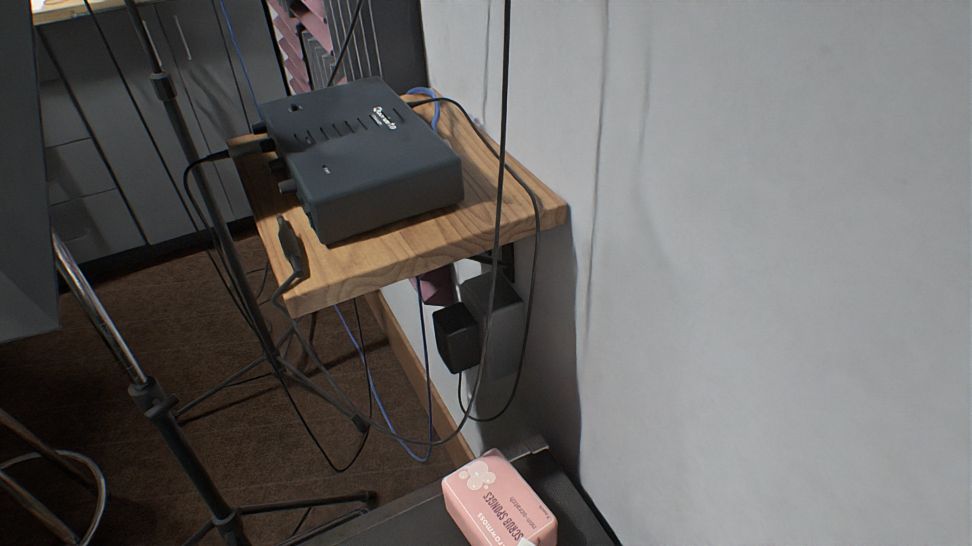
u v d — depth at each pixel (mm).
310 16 1120
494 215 523
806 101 290
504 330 720
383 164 506
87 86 1754
